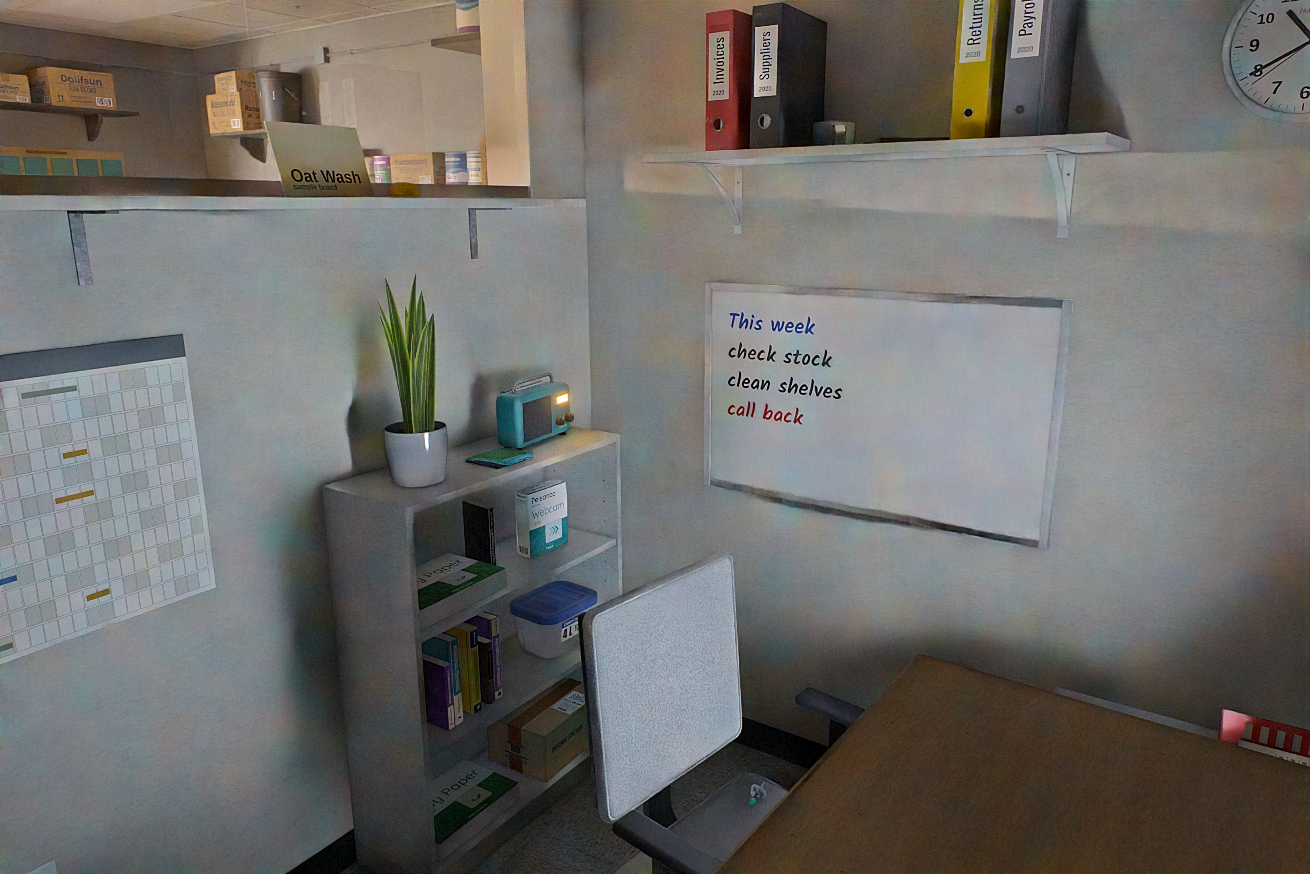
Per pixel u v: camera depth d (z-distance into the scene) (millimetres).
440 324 2435
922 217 2285
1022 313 2186
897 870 170
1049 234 2128
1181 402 2044
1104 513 2182
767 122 2227
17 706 1703
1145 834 180
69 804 1804
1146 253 2024
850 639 2644
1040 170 2112
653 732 1790
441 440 2165
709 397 2734
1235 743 1669
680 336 2768
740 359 2652
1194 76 1911
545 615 2606
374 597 2149
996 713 222
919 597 2495
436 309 2417
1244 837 179
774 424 2631
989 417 2279
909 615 2523
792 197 2472
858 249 2396
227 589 2023
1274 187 1872
